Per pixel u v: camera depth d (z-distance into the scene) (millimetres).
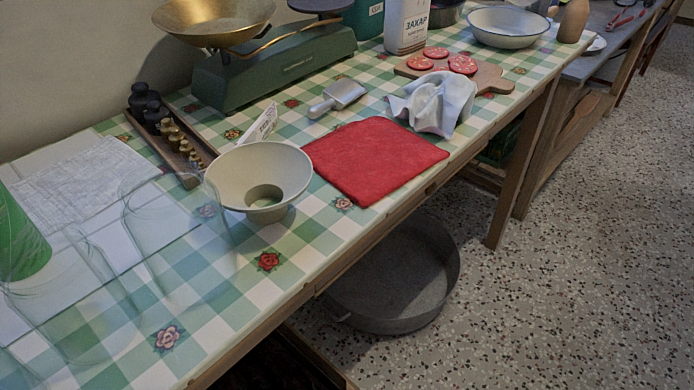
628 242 1550
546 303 1362
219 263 514
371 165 640
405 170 629
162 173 642
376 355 1238
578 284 1415
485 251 1527
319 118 758
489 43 968
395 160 648
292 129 732
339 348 1255
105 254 525
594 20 1540
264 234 549
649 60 2477
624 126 2125
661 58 2714
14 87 654
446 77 708
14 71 645
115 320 457
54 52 673
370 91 830
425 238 1531
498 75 846
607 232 1589
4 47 622
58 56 680
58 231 555
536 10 1057
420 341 1269
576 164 1899
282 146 584
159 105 690
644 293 1385
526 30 1038
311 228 556
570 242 1554
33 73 665
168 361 422
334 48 882
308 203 592
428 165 640
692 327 1290
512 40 935
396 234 1587
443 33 1046
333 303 1276
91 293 483
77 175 635
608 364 1207
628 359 1217
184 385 412
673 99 2322
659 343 1253
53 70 684
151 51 790
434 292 1393
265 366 1070
